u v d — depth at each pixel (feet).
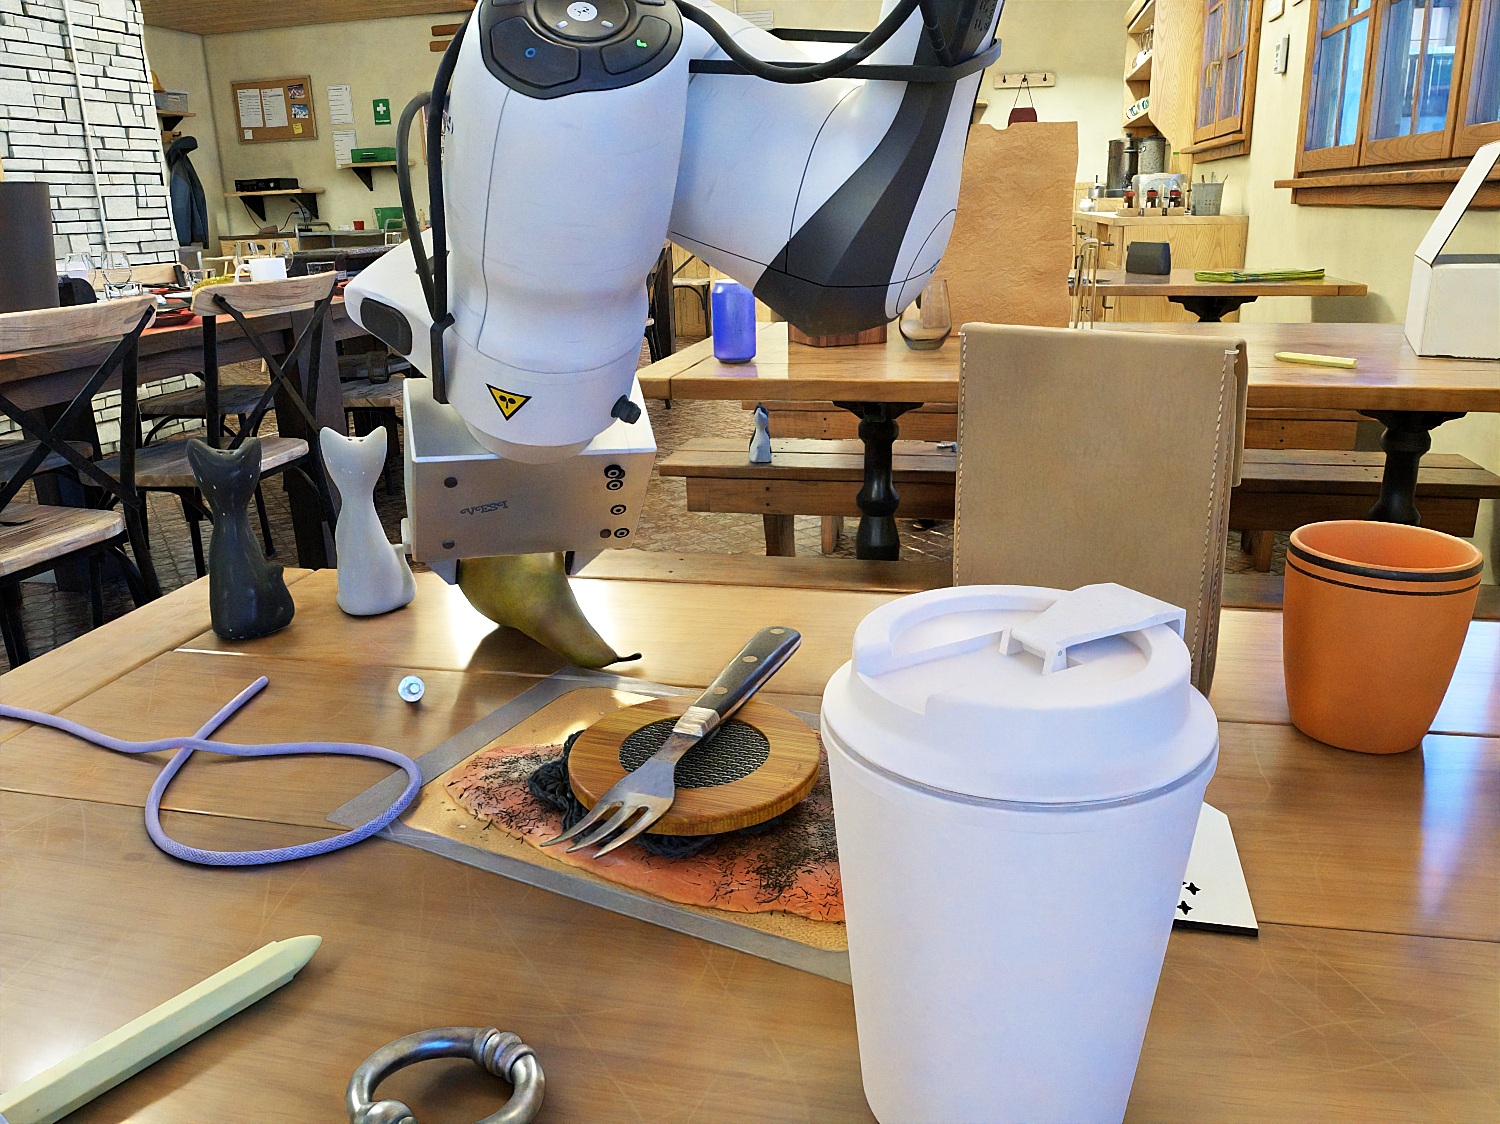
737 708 1.503
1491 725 1.571
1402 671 1.432
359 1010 1.071
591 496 1.779
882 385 4.862
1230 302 10.791
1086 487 1.642
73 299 7.987
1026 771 0.722
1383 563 1.600
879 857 0.792
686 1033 1.032
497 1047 0.970
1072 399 1.621
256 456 2.005
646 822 1.245
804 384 4.939
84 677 1.886
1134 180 17.890
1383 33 9.377
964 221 6.132
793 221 1.391
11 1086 0.976
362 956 1.151
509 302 1.365
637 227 1.304
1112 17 24.333
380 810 1.438
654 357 17.995
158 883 1.286
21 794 1.496
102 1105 0.955
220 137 29.915
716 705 1.461
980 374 1.715
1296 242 12.365
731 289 5.340
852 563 5.461
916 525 11.301
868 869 0.810
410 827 1.391
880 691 0.786
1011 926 0.750
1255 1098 0.931
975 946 0.765
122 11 15.772
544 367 1.432
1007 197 6.077
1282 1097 0.931
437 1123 0.933
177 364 7.543
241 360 8.201
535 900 1.241
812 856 1.274
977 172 6.034
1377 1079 0.944
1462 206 4.998
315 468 8.816
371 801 1.461
